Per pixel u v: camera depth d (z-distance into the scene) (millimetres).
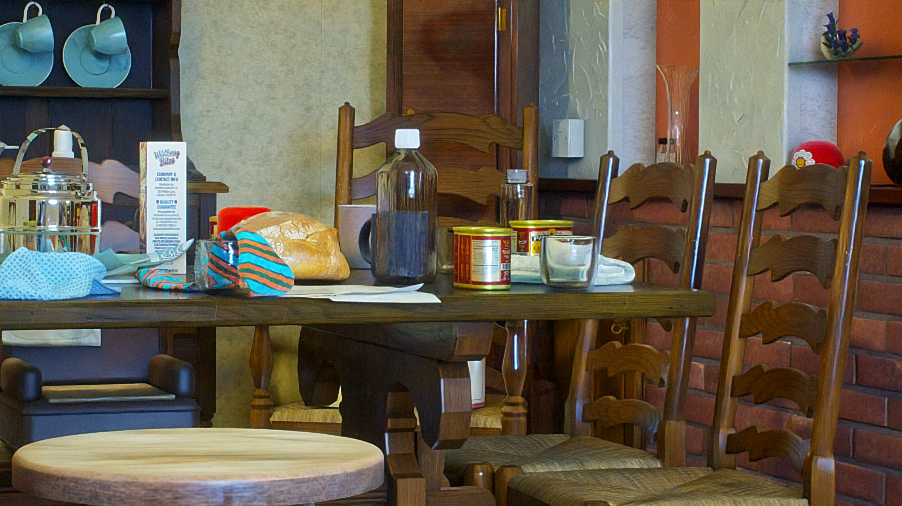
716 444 3576
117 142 5054
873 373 4011
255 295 2871
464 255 3095
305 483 2373
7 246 3182
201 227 4700
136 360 3807
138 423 3598
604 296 3038
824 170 3408
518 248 3433
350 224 3600
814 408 3308
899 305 3932
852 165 3254
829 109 4377
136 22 5059
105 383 3794
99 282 2872
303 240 3154
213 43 5162
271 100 5219
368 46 5303
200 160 5161
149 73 5075
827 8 4366
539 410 5018
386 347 3268
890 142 3961
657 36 5083
